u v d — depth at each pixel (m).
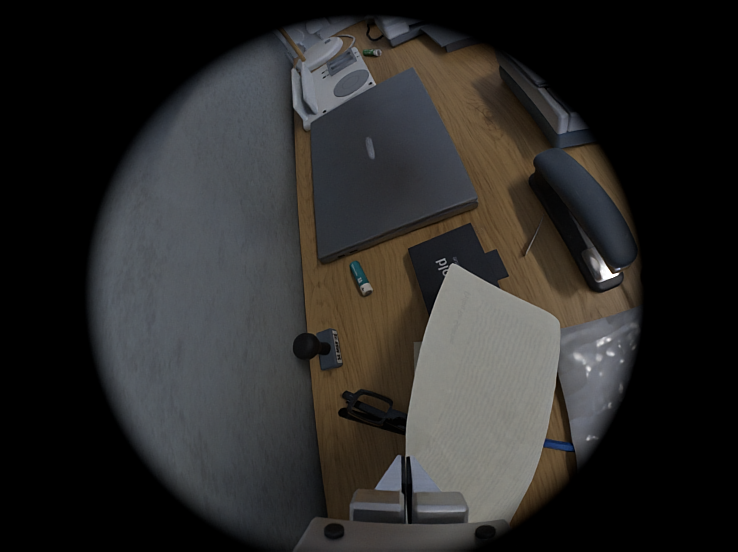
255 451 0.230
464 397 0.167
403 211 0.294
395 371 0.268
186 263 0.227
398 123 0.340
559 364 0.195
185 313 0.213
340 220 0.336
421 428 0.146
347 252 0.329
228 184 0.311
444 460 0.158
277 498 0.230
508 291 0.239
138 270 0.183
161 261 0.204
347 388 0.287
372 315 0.299
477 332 0.184
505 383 0.175
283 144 0.487
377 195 0.319
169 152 0.235
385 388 0.267
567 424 0.185
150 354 0.174
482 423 0.166
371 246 0.328
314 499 0.273
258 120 0.423
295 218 0.445
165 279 0.203
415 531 0.061
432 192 0.283
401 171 0.312
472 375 0.172
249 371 0.258
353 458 0.261
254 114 0.416
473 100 0.320
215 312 0.243
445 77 0.357
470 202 0.268
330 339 0.294
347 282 0.329
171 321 0.198
